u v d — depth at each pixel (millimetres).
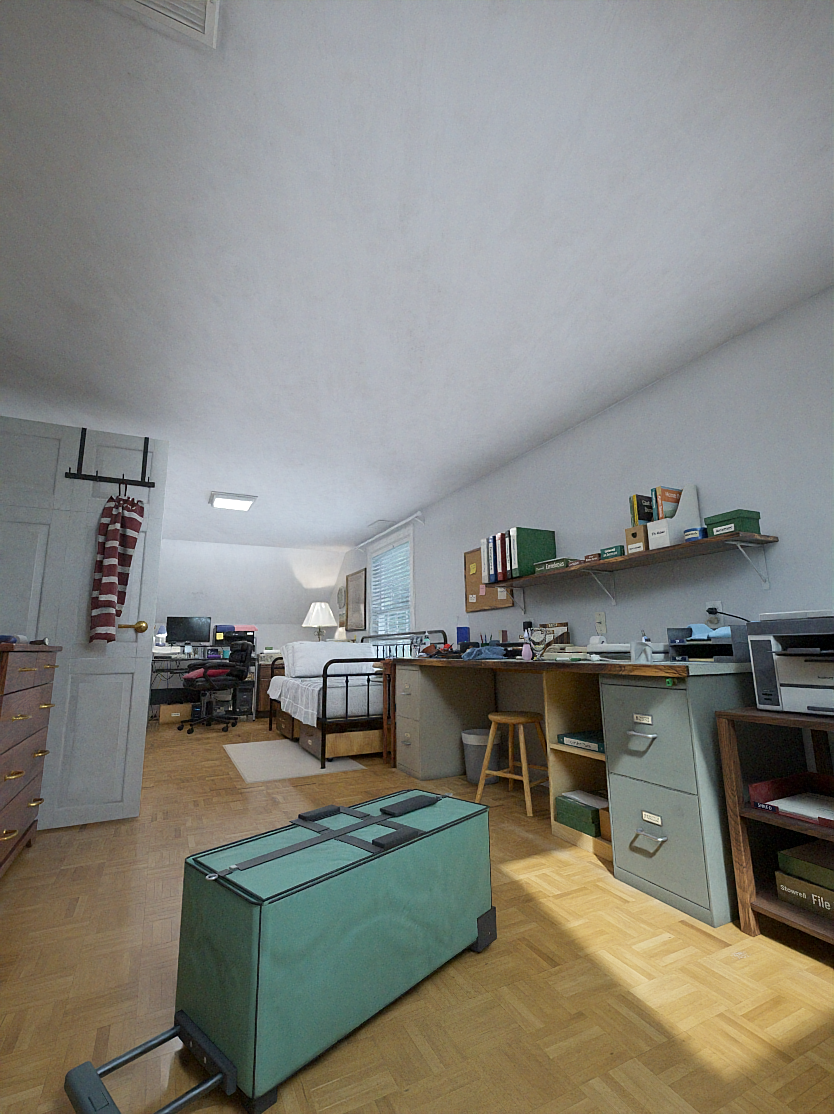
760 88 1211
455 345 2221
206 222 1566
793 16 1073
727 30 1095
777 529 1986
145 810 2687
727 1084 963
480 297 1919
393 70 1162
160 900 1710
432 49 1122
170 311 1972
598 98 1228
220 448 3309
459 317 2033
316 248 1673
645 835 1682
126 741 2593
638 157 1378
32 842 2214
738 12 1064
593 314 2027
